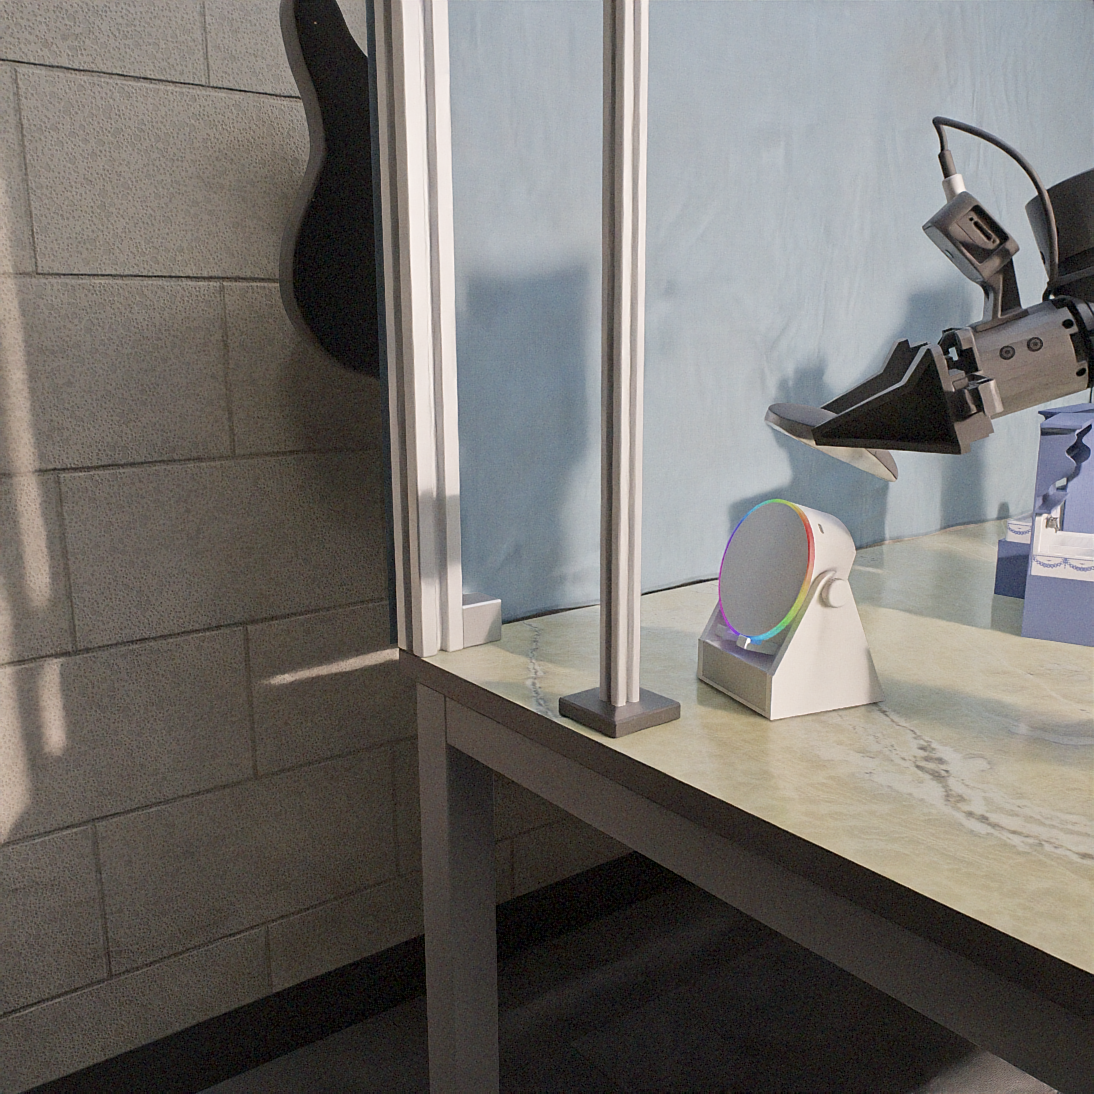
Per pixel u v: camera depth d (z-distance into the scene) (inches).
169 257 46.76
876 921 20.74
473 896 35.27
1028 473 57.42
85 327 45.17
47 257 43.85
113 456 46.75
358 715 56.52
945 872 20.06
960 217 23.31
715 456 42.58
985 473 54.73
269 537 51.79
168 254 46.71
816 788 23.73
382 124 30.79
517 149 34.51
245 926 54.59
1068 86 53.54
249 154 48.09
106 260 45.23
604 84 24.83
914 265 48.36
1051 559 34.22
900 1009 60.65
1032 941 17.80
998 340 23.77
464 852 34.72
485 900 35.62
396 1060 56.71
